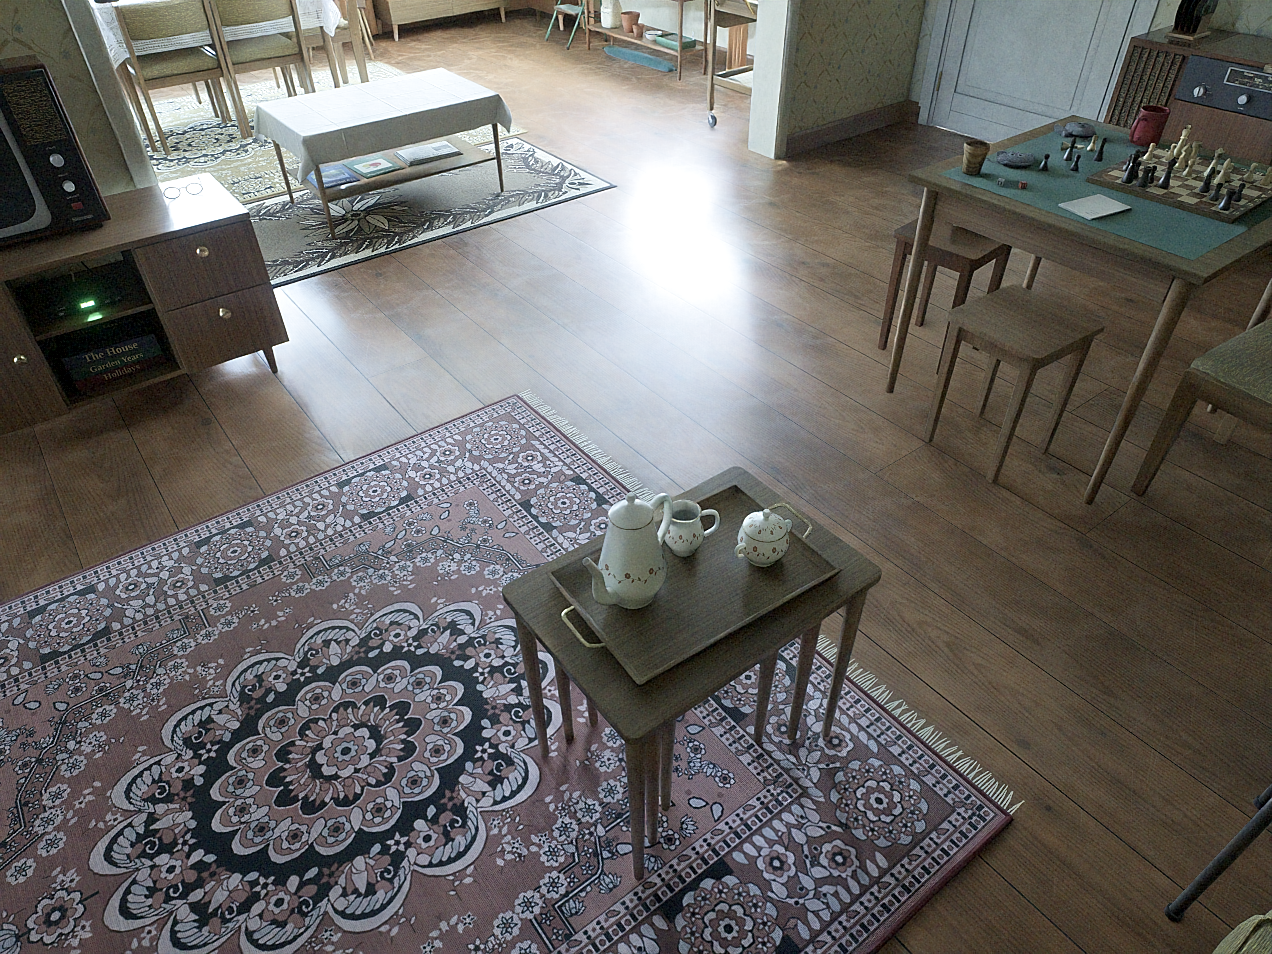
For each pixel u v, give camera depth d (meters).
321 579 2.255
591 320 3.306
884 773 1.795
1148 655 2.027
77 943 1.558
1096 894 1.602
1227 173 2.294
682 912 1.583
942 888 1.614
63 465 2.659
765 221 4.000
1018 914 1.576
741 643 1.409
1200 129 3.517
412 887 1.627
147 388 2.988
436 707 1.940
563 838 1.697
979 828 1.699
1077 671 1.995
